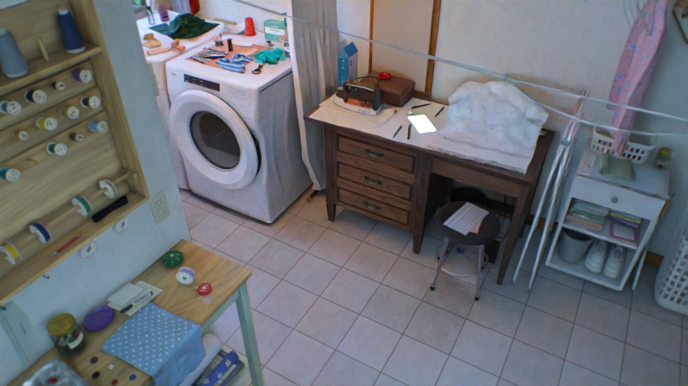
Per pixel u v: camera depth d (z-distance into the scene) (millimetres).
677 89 2412
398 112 2890
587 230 2667
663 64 2386
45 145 1342
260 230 3206
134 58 1531
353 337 2559
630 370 2400
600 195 2472
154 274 1827
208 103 2803
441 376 2382
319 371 2404
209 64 2912
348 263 2975
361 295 2779
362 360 2452
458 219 2593
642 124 2579
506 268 2736
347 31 3171
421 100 3007
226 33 3317
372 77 2776
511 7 2600
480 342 2533
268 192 3086
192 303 1720
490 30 2717
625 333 2571
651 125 2559
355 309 2702
